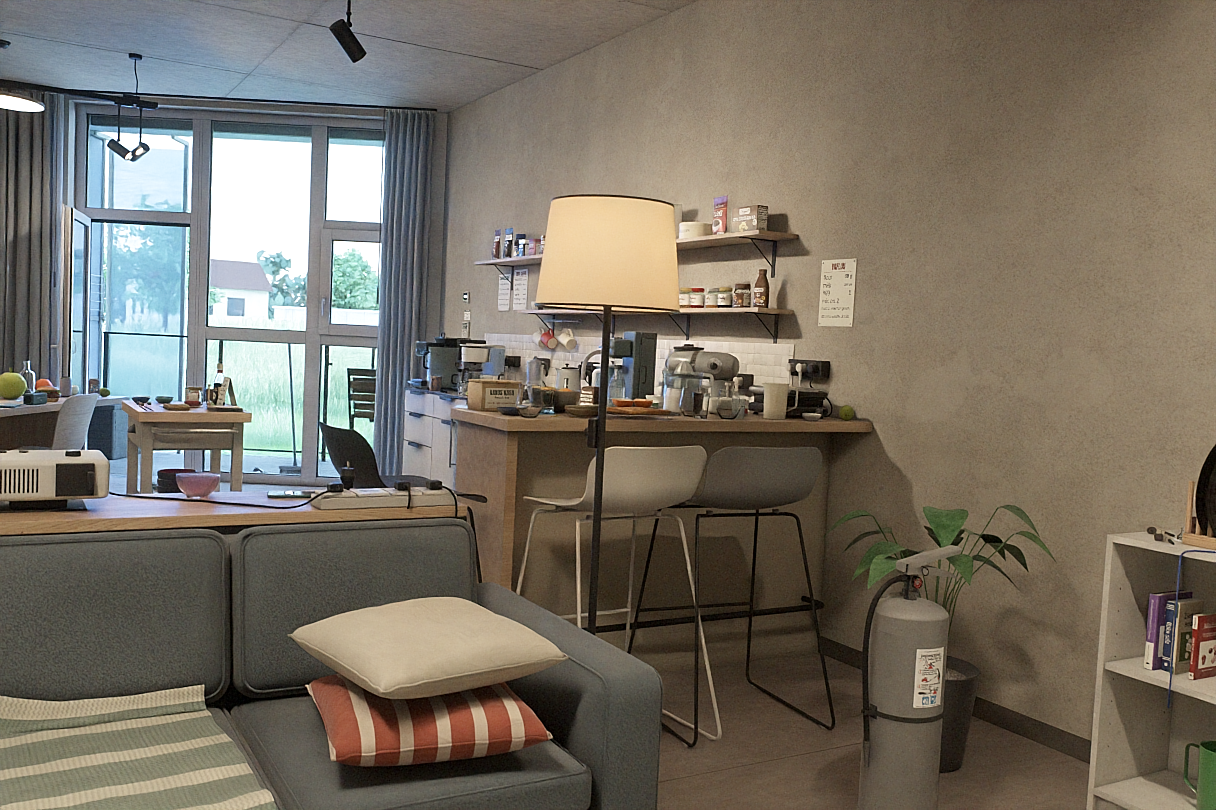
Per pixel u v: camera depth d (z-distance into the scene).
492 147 7.508
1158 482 3.192
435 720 1.970
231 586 2.364
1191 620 2.880
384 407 8.214
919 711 2.721
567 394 3.823
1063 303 3.482
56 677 2.121
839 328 4.400
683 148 5.418
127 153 6.940
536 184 6.889
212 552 2.306
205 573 2.285
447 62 6.749
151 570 2.225
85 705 2.125
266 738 2.156
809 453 3.471
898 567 2.788
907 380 4.069
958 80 3.874
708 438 4.114
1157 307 3.202
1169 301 3.170
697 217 5.301
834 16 4.453
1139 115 3.262
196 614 2.265
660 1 5.360
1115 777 3.010
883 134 4.197
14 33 6.617
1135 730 3.041
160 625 2.226
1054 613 3.497
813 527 4.419
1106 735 2.974
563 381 5.947
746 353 4.930
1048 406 3.526
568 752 2.176
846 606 4.343
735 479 3.393
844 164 4.387
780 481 3.456
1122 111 3.311
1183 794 2.953
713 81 5.198
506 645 2.051
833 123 4.449
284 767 2.019
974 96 3.810
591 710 2.140
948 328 3.898
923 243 4.008
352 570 2.426
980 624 3.756
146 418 4.457
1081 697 3.408
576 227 2.618
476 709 2.013
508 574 3.535
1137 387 3.254
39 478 2.437
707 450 4.116
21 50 7.025
